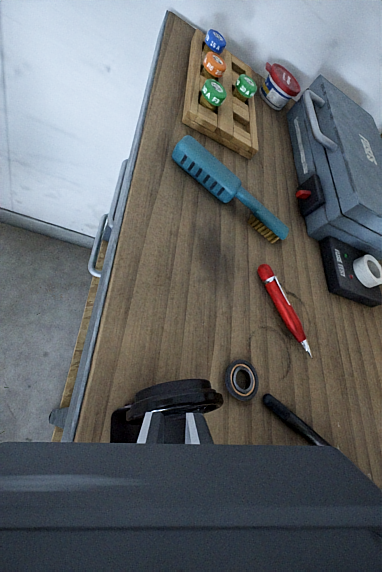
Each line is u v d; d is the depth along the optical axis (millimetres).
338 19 499
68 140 748
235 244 324
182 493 56
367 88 596
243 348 270
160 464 65
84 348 228
